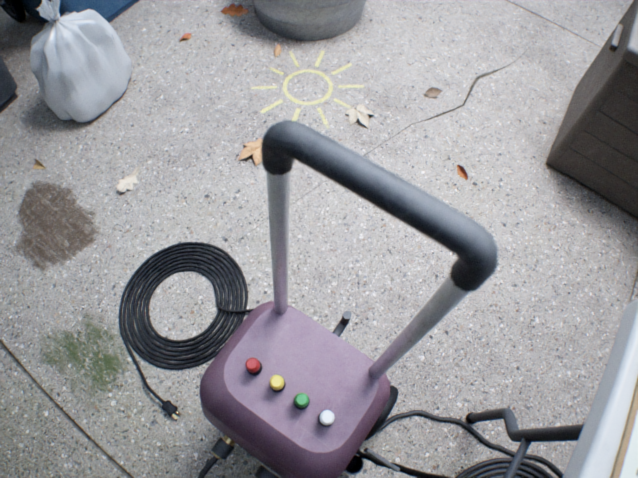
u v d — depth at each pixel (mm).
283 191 384
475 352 1110
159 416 1036
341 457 593
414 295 1185
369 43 1651
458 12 1765
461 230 276
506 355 1104
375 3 1778
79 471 963
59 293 1181
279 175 361
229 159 1391
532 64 1623
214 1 1788
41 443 989
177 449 1000
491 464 977
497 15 1768
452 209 284
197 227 1280
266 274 1214
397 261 1231
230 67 1587
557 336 1124
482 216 1298
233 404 621
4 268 1215
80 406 1039
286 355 648
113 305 1168
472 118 1477
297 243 1257
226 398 625
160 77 1569
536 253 1240
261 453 628
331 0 1459
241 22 1713
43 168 1384
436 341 1126
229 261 1221
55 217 1295
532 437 647
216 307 1170
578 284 1193
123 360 1099
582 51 1681
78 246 1249
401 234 1270
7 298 1171
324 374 635
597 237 1265
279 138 316
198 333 1136
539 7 1817
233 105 1497
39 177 1368
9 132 1465
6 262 1224
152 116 1479
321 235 1268
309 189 1339
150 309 1165
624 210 1311
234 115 1476
